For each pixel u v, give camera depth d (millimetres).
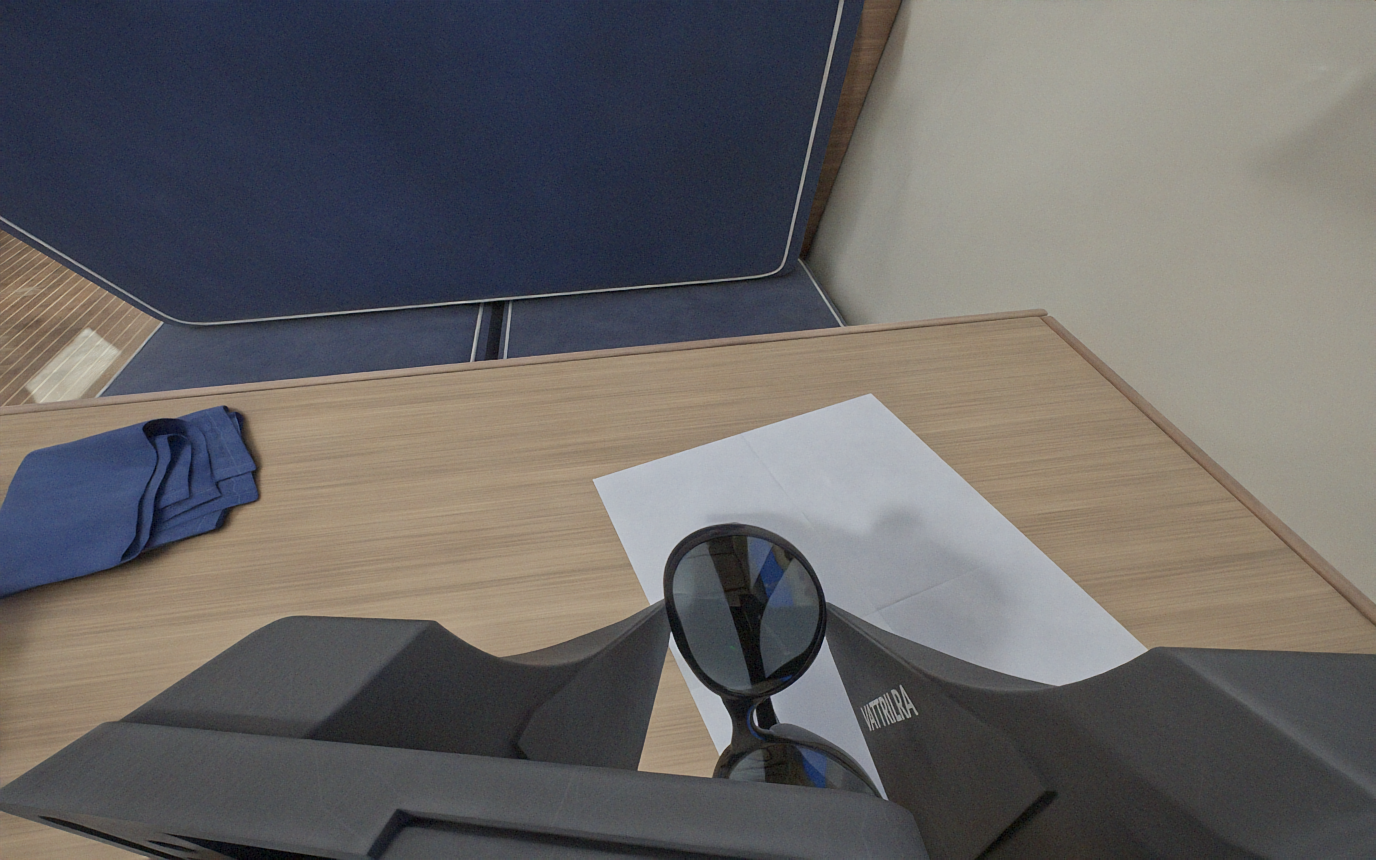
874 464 229
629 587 192
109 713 166
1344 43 189
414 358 608
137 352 629
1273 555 196
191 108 405
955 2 380
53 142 415
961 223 420
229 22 356
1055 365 271
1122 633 177
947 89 407
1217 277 244
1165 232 264
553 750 54
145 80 382
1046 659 172
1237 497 214
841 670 106
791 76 442
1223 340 246
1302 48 200
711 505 216
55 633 185
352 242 549
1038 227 343
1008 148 356
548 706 53
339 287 607
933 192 450
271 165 456
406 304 652
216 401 266
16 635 184
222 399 266
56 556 193
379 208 511
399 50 385
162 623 186
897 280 539
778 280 705
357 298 629
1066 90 304
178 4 344
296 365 614
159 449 222
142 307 601
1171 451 231
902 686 68
